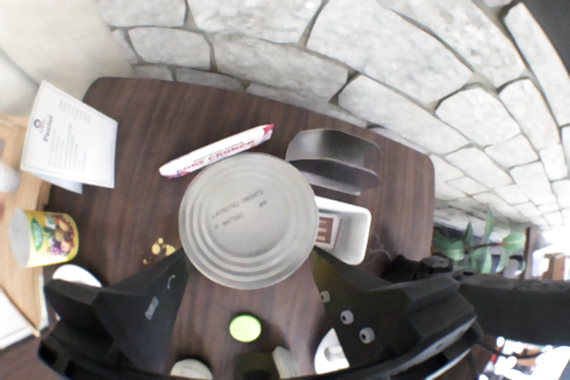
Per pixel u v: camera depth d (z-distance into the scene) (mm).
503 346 367
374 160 255
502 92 164
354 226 264
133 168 239
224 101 278
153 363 54
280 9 183
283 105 295
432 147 394
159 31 228
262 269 95
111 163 227
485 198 533
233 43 258
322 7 177
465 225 1062
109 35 222
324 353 208
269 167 116
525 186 335
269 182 113
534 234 484
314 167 234
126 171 236
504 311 87
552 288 50
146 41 249
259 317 243
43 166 111
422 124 331
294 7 178
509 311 82
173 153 253
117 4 153
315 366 243
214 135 268
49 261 140
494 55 127
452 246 603
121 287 57
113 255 214
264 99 290
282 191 111
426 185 329
